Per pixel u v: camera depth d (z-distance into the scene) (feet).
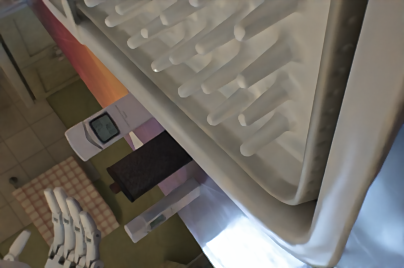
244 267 2.380
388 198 0.907
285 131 0.774
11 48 6.018
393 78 0.356
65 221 1.782
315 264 0.739
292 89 0.692
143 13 1.058
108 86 2.658
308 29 0.594
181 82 0.983
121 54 1.128
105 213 7.856
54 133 8.307
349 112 0.430
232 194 0.904
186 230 8.368
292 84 0.689
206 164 0.938
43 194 7.759
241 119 0.675
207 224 2.554
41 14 3.148
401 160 0.806
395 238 0.973
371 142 0.425
